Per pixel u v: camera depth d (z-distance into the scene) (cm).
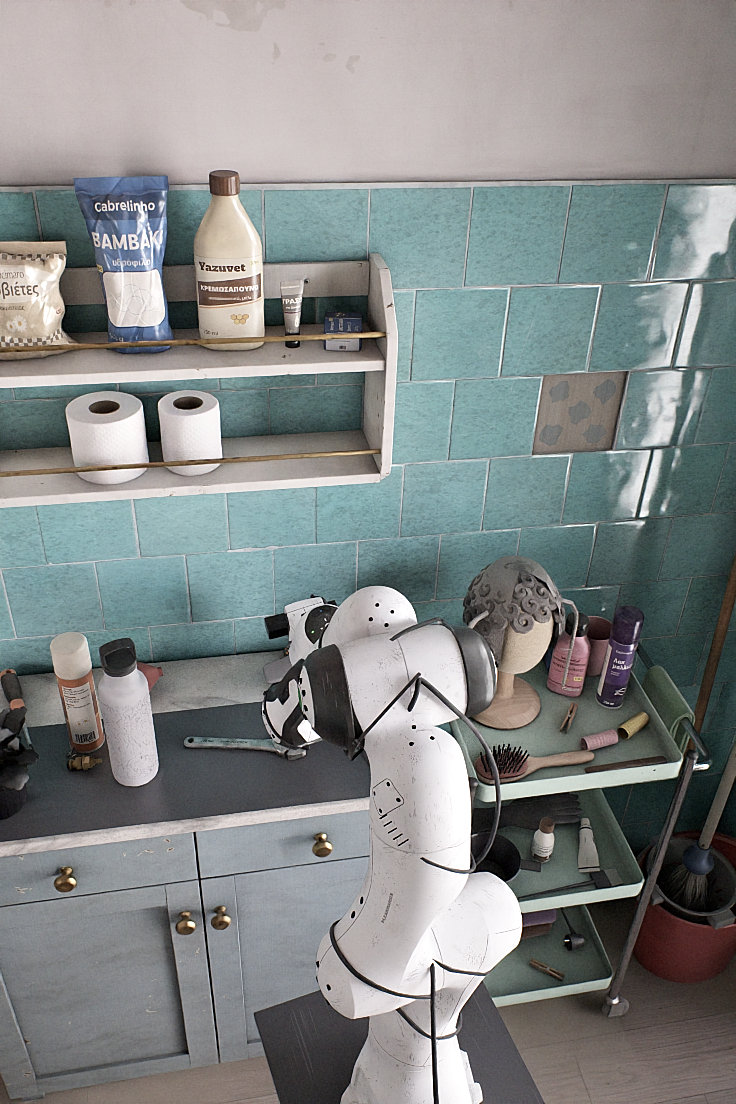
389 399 137.9
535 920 203.1
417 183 135.9
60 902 152.6
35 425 145.7
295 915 167.9
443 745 98.1
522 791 156.7
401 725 99.8
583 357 157.1
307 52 124.2
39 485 138.9
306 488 161.4
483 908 110.7
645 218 145.3
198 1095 191.8
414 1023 114.7
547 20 127.5
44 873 147.9
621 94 134.9
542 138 136.3
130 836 144.8
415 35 125.5
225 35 121.3
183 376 130.3
